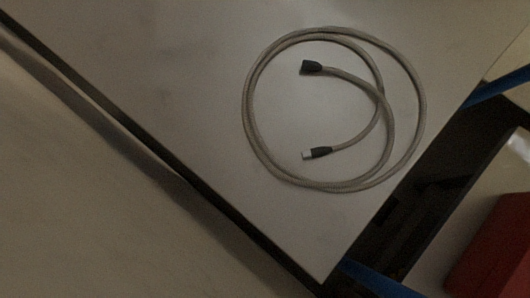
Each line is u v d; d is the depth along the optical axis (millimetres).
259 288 393
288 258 1153
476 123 1245
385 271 1035
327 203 463
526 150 757
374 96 491
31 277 106
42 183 177
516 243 603
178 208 453
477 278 624
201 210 652
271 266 754
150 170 594
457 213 731
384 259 1002
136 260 181
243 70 496
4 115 235
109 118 961
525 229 609
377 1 518
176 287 191
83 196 207
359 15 513
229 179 467
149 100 486
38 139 243
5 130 209
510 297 560
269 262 805
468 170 898
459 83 496
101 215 202
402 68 499
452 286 668
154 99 486
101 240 170
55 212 158
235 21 509
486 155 1225
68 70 1262
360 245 1164
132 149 680
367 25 511
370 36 499
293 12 513
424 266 711
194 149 474
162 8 511
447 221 728
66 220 160
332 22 511
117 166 385
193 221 453
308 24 510
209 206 893
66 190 194
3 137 196
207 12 511
